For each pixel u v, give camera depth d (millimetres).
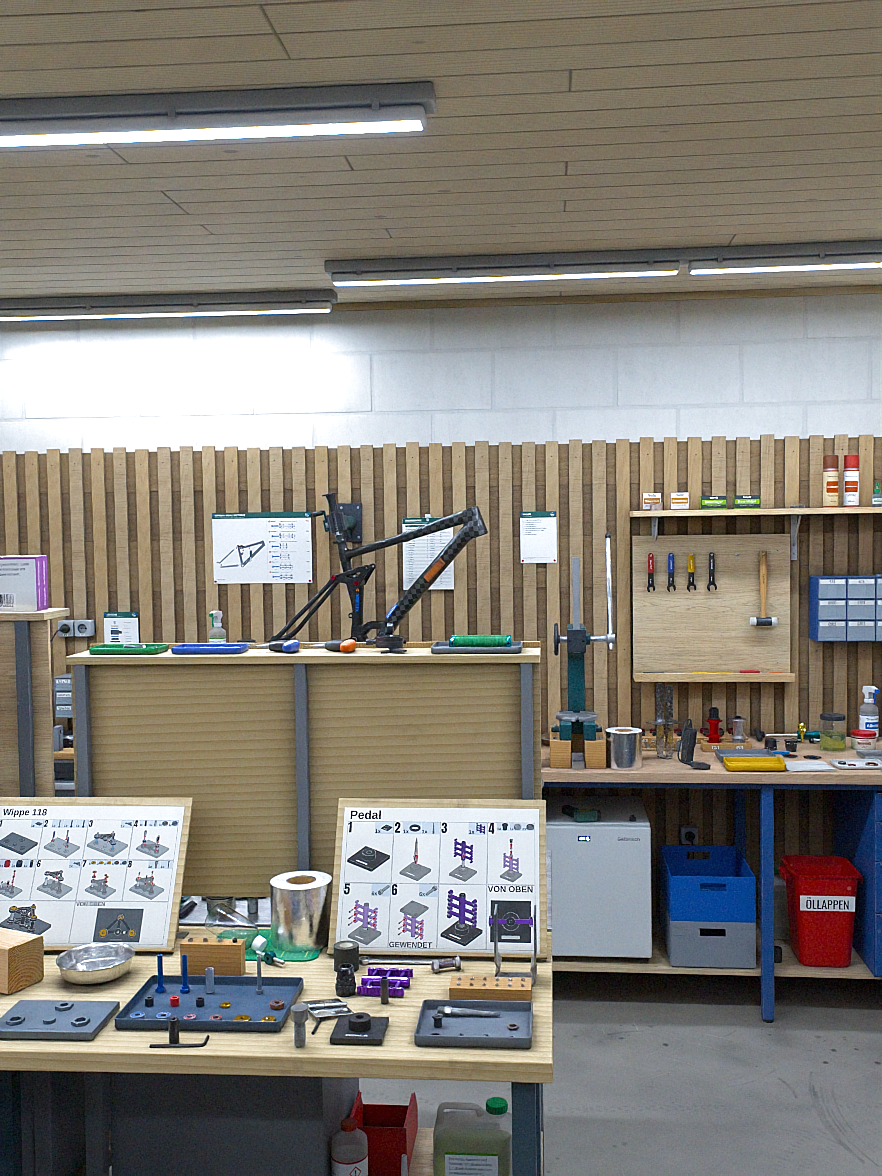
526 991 2163
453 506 4802
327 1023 2088
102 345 4951
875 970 4112
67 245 3805
